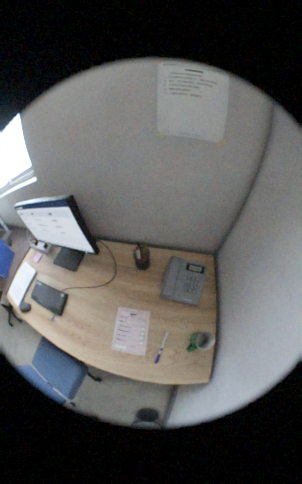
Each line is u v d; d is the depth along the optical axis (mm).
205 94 146
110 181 451
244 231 408
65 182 463
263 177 268
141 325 452
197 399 232
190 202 474
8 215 796
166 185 435
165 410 366
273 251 238
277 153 170
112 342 393
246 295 325
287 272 173
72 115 211
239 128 203
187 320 464
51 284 539
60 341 349
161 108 213
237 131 214
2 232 863
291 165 134
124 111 227
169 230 622
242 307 325
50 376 276
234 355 245
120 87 149
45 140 271
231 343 297
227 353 286
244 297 333
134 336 419
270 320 179
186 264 572
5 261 514
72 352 328
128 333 426
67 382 297
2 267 464
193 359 343
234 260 463
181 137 284
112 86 142
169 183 426
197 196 445
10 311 731
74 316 449
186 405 253
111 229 692
